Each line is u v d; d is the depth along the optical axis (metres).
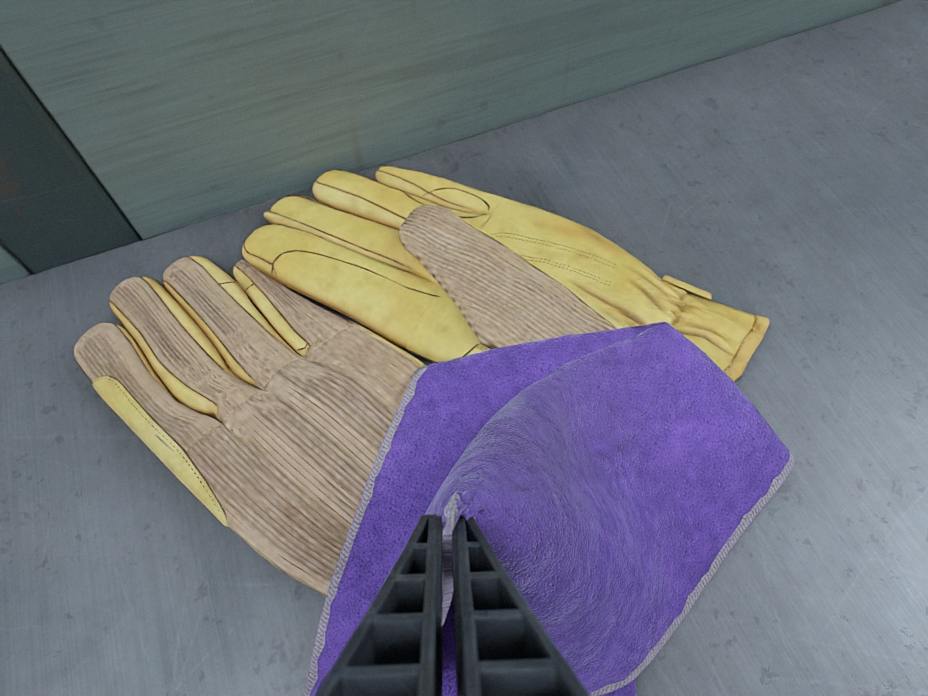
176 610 0.259
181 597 0.262
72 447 0.296
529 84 0.380
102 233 0.344
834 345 0.312
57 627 0.257
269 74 0.311
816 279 0.332
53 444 0.297
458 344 0.302
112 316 0.332
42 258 0.342
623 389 0.262
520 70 0.369
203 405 0.284
